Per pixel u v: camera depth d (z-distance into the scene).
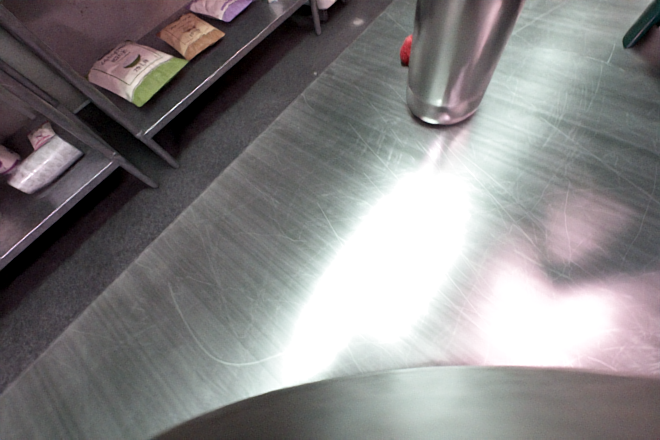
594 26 0.273
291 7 1.471
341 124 0.271
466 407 0.083
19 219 1.115
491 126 0.242
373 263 0.207
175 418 0.184
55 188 1.159
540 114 0.240
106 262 1.271
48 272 1.299
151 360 0.203
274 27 1.453
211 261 0.229
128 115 1.290
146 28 1.604
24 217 1.116
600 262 0.184
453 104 0.221
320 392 0.123
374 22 0.331
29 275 1.309
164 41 1.517
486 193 0.217
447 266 0.198
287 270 0.216
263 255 0.224
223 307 0.211
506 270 0.191
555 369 0.121
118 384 0.199
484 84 0.211
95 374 0.205
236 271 0.222
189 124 1.583
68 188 1.147
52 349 0.218
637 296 0.172
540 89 0.251
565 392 0.088
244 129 1.496
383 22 0.328
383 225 0.219
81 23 1.386
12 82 0.841
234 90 1.648
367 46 0.314
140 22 1.568
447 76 0.200
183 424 0.092
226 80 1.701
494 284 0.188
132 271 0.237
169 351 0.203
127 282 0.233
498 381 0.111
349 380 0.144
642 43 0.255
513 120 0.241
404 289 0.196
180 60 1.299
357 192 0.235
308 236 0.225
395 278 0.200
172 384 0.193
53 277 1.282
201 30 1.365
